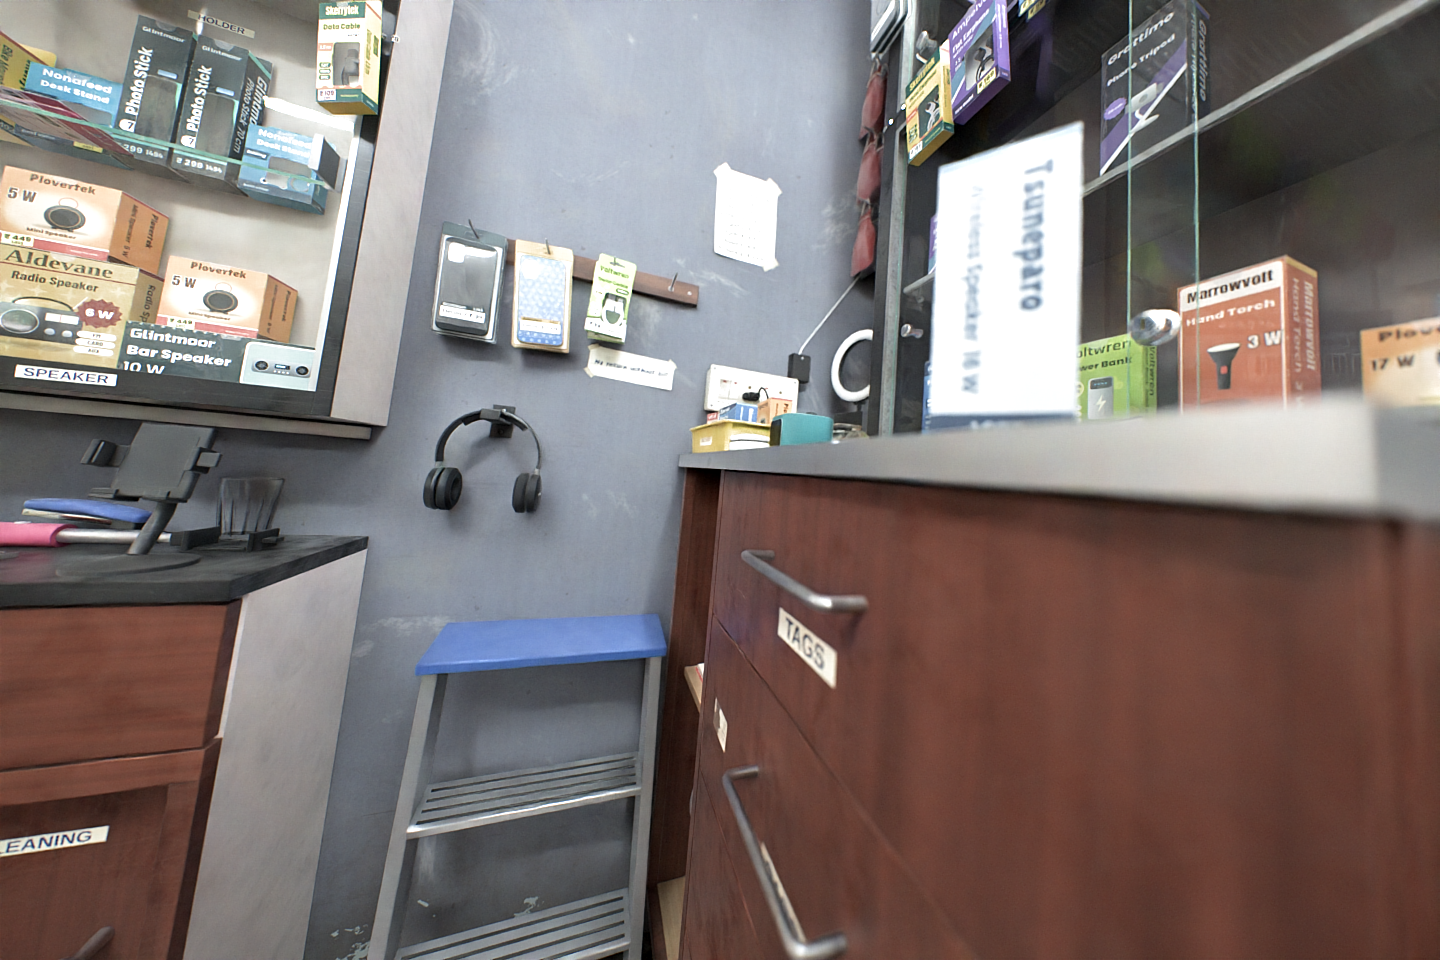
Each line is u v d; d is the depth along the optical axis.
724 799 0.433
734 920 0.378
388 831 0.630
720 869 0.423
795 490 0.355
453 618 0.673
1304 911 0.094
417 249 0.679
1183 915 0.111
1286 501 0.094
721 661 0.489
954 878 0.176
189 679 0.389
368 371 0.586
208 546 0.492
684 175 0.853
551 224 0.755
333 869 0.605
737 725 0.421
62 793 0.358
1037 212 0.225
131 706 0.375
